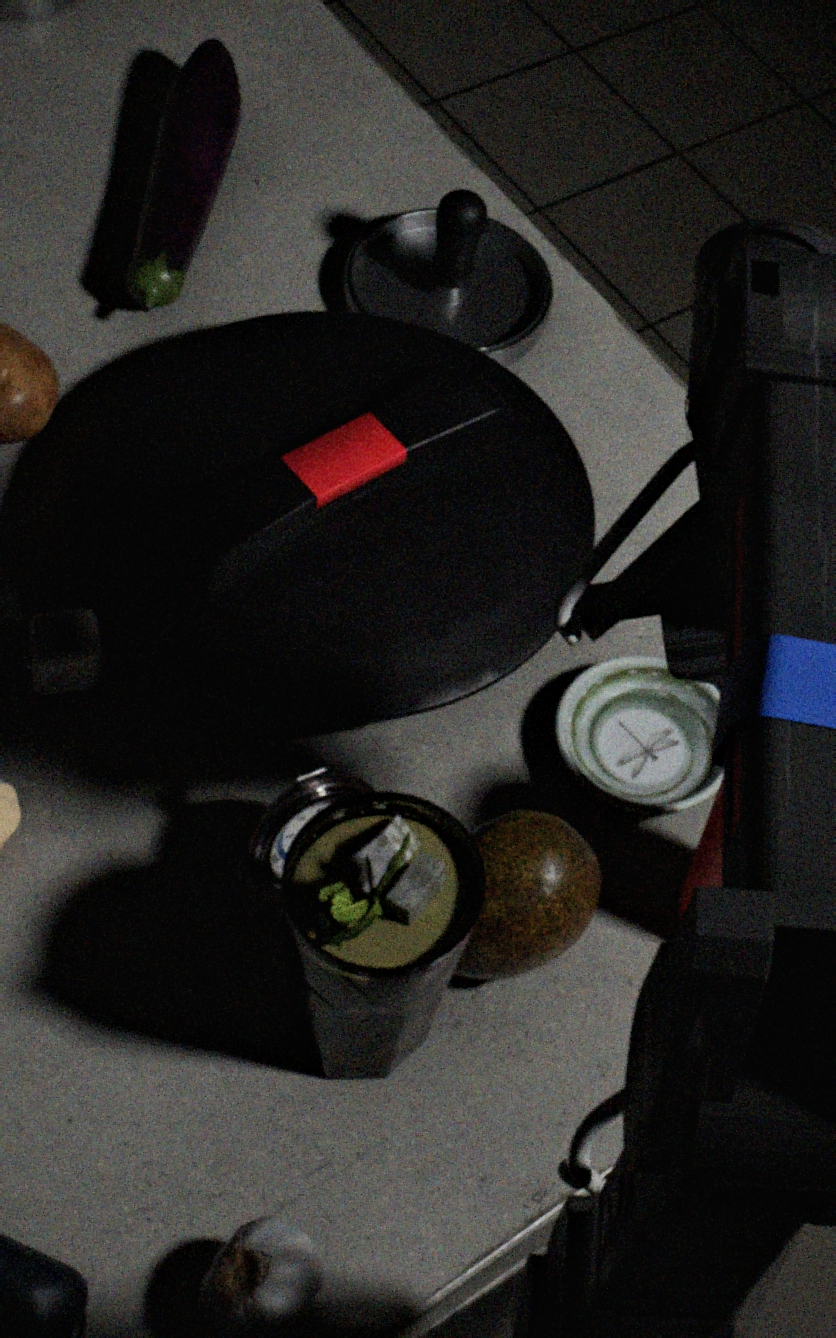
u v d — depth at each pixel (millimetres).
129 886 1134
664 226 2713
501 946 1098
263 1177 1050
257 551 1212
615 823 1218
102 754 1181
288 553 1227
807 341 813
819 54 3003
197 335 1339
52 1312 937
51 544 1263
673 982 685
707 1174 718
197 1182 1042
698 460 884
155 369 1313
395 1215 1051
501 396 1350
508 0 2942
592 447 1396
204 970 1112
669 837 1219
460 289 1442
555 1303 908
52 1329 935
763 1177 707
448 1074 1103
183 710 1209
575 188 2725
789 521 761
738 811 717
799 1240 1902
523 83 2836
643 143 2807
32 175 1452
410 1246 1043
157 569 1211
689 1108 709
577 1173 864
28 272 1396
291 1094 1079
